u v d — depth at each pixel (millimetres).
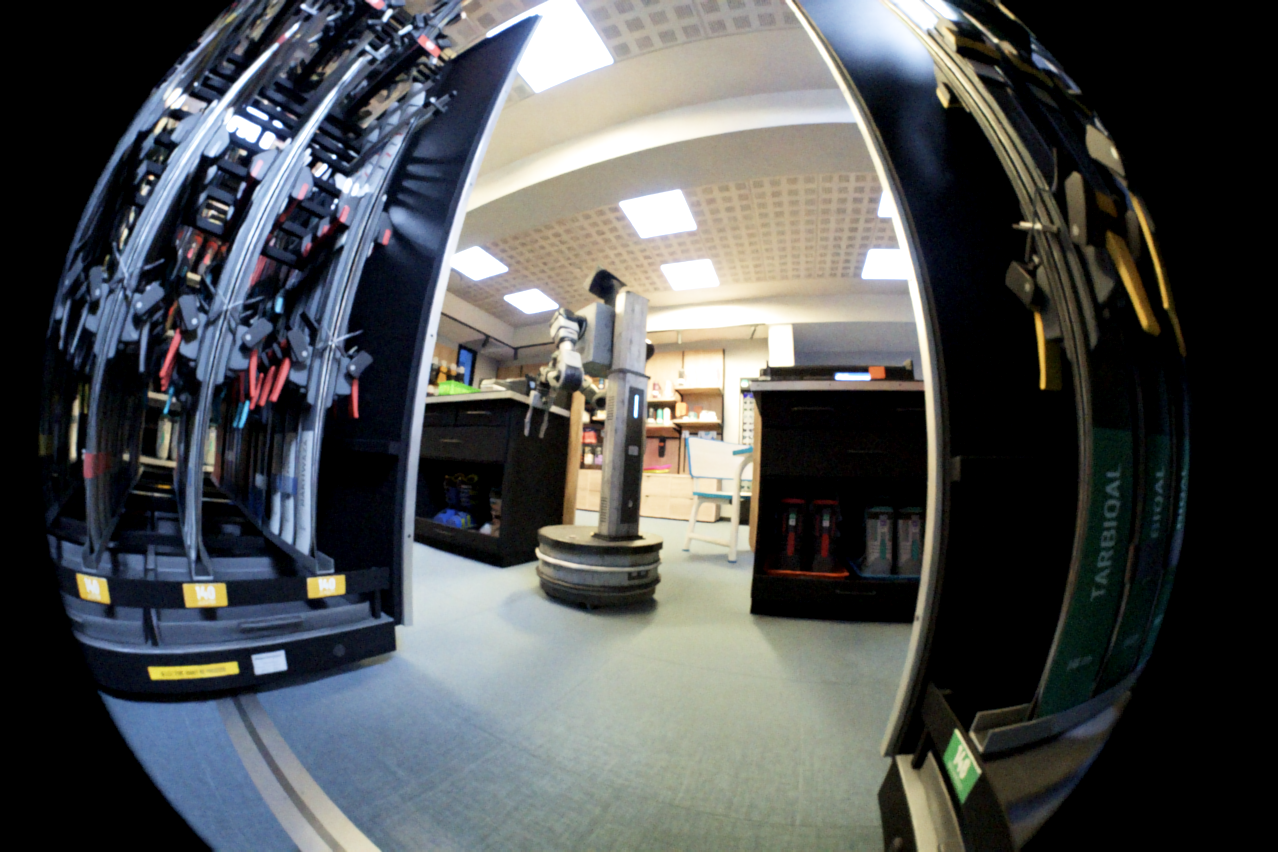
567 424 2311
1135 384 127
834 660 852
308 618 548
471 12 1194
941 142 366
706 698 719
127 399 457
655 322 5302
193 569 346
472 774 419
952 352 365
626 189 2496
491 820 329
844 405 1226
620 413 1442
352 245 707
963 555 331
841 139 1666
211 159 330
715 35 1379
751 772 455
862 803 320
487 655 856
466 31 1332
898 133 402
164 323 901
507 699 666
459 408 1978
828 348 5156
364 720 475
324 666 539
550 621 1157
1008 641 274
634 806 390
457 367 6157
